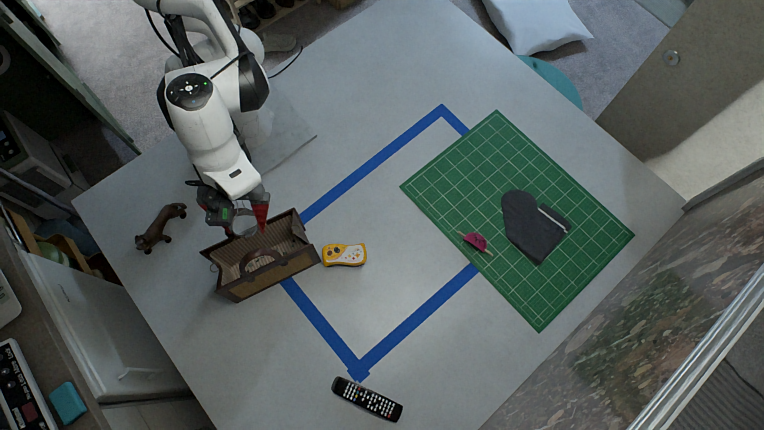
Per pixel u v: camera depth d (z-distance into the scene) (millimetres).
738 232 847
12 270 1076
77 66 2409
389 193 1364
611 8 2603
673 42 1270
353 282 1261
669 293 870
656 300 896
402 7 1644
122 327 1385
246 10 2387
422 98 1494
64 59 2350
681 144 1462
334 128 1448
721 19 1128
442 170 1392
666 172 1585
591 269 1279
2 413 901
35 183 1756
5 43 1723
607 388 725
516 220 1328
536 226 1317
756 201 911
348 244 1303
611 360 815
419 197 1357
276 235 1230
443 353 1193
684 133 1427
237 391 1152
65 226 1772
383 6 1645
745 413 1788
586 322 1183
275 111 1451
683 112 1384
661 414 522
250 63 728
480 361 1186
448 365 1181
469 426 1127
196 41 2477
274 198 1354
